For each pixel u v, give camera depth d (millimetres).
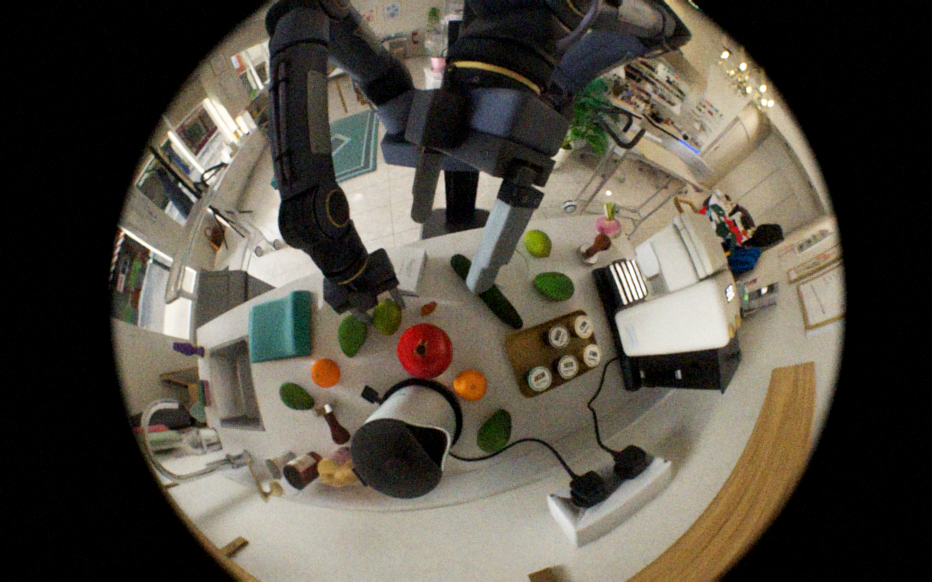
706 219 205
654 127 1405
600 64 160
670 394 321
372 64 172
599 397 397
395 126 377
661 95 1332
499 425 325
